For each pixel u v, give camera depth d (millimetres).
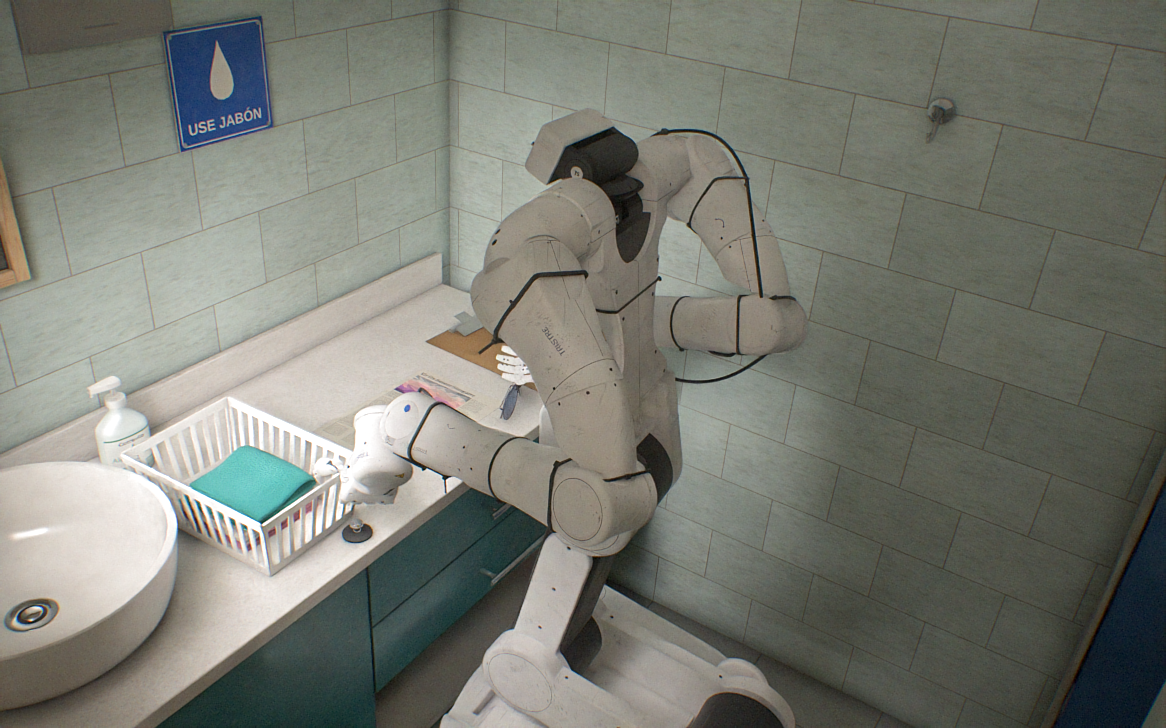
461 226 2354
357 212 2089
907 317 1845
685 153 1444
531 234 1133
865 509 2068
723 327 1437
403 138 2133
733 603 2380
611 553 1471
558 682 1658
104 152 1561
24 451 1598
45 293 1556
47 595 1402
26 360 1567
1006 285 1723
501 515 1936
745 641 2410
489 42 2096
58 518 1495
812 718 2238
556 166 1273
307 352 2072
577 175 1262
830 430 2035
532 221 1147
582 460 1081
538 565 1604
